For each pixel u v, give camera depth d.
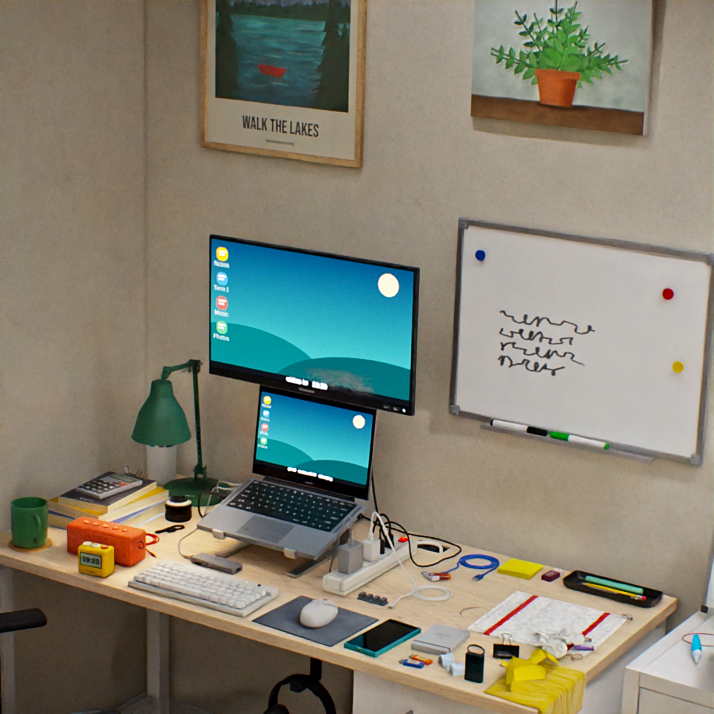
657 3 3.654
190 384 4.517
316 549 3.895
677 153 3.699
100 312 4.395
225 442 4.496
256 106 4.221
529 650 3.602
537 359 3.961
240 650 4.615
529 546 4.088
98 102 4.259
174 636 4.726
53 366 4.282
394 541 4.057
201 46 4.257
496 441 4.076
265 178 4.262
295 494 4.096
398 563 4.008
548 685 3.446
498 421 4.017
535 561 4.088
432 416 4.153
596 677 3.602
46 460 4.318
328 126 4.124
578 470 3.979
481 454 4.104
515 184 3.912
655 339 3.800
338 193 4.161
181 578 3.841
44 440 4.300
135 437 3.976
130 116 4.366
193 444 4.553
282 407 4.128
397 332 3.871
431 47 3.951
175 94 4.350
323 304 3.958
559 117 3.801
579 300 3.876
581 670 3.519
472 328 4.033
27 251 4.138
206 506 4.340
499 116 3.876
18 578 4.304
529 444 4.031
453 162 3.983
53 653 4.464
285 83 4.164
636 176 3.758
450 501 4.176
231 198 4.327
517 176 3.906
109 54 4.263
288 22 4.123
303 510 4.034
